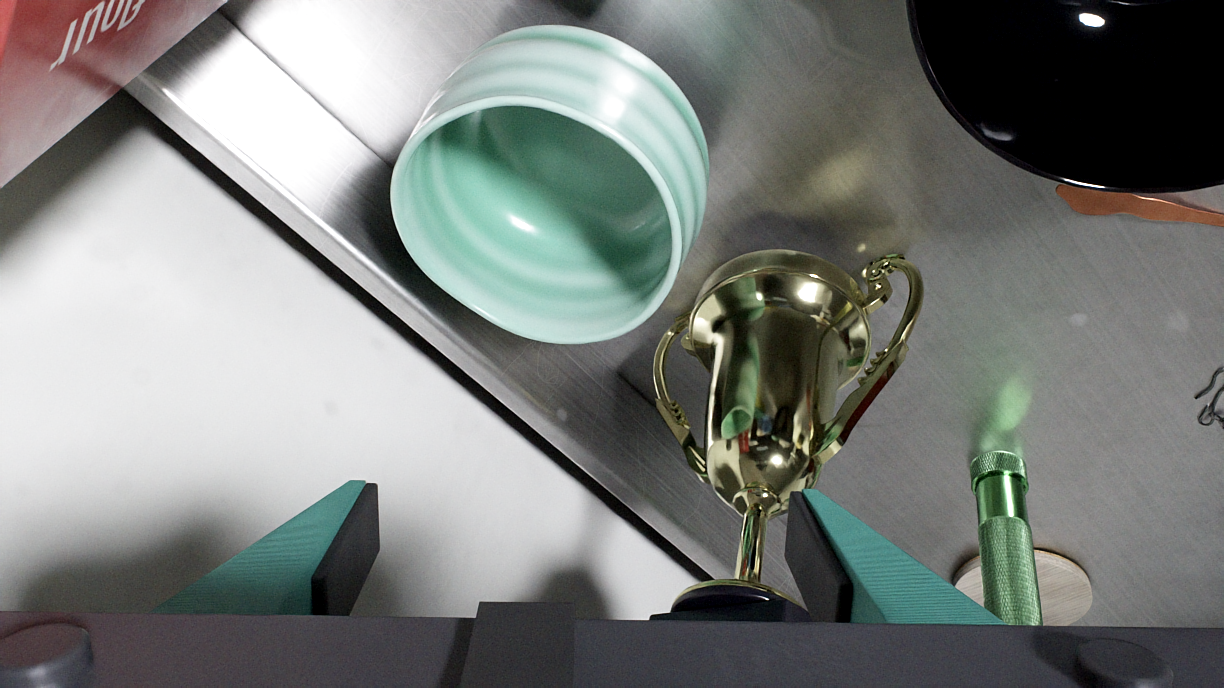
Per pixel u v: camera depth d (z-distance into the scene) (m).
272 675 0.063
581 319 0.397
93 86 0.238
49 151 0.376
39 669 0.060
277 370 0.412
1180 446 0.461
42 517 0.322
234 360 0.399
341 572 0.131
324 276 0.452
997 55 0.303
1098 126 0.302
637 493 0.480
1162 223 0.382
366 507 0.146
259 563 0.122
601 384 0.491
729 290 0.402
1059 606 0.553
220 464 0.376
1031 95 0.304
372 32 0.397
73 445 0.338
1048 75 0.309
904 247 0.415
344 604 0.134
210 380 0.387
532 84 0.321
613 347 0.495
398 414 0.451
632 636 0.069
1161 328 0.416
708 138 0.398
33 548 0.316
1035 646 0.070
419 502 0.440
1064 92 0.307
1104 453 0.474
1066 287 0.412
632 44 0.376
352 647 0.066
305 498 0.397
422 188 0.378
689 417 0.520
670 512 0.490
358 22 0.395
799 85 0.373
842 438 0.356
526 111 0.395
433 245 0.384
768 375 0.366
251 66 0.403
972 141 0.374
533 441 0.511
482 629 0.067
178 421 0.370
